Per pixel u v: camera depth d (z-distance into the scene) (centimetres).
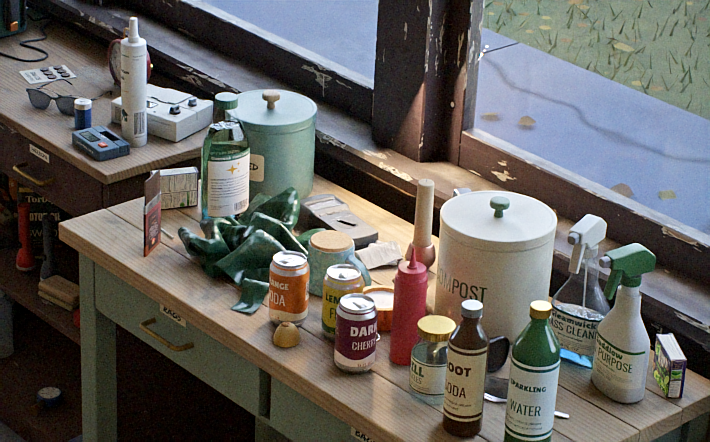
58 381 453.7
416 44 363.3
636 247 304.2
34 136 397.3
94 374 372.5
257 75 408.0
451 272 324.5
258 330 328.4
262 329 328.7
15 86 417.9
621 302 307.8
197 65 411.6
